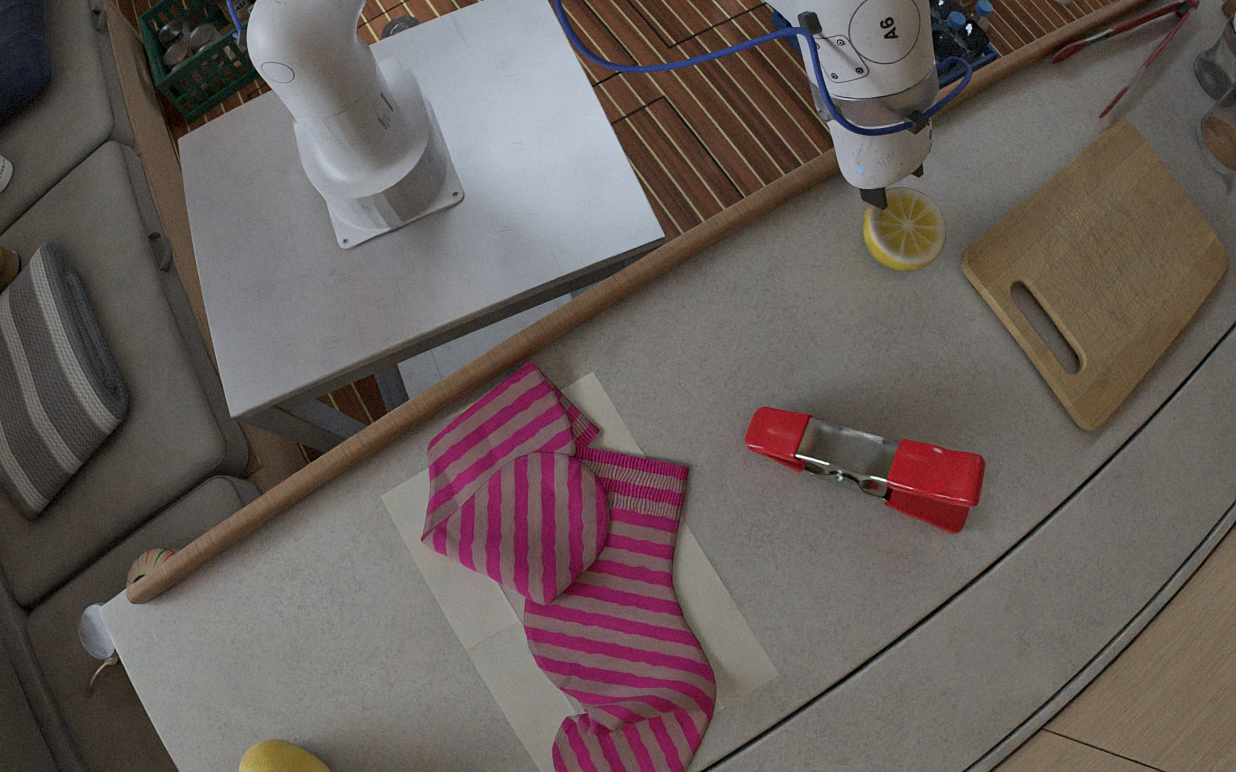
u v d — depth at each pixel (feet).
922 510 1.606
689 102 5.245
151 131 4.577
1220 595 1.404
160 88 4.752
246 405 2.199
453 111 2.406
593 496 1.645
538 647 1.585
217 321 2.260
